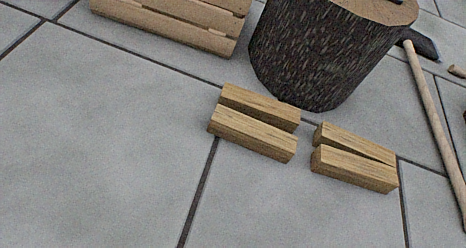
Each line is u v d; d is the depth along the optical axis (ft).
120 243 1.742
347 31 2.137
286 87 2.675
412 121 3.143
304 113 2.772
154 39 2.806
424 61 3.958
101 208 1.824
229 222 1.994
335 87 2.548
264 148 2.313
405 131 3.018
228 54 2.839
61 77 2.286
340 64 2.361
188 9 2.559
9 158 1.844
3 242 1.589
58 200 1.783
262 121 2.520
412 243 2.281
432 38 4.426
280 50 2.532
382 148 2.553
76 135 2.051
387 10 2.215
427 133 3.096
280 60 2.573
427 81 3.685
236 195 2.120
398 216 2.391
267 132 2.312
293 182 2.310
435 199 2.604
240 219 2.026
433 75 3.847
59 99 2.174
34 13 2.613
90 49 2.524
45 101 2.134
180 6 2.550
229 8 2.488
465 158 3.035
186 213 1.951
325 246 2.077
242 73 2.861
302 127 2.667
